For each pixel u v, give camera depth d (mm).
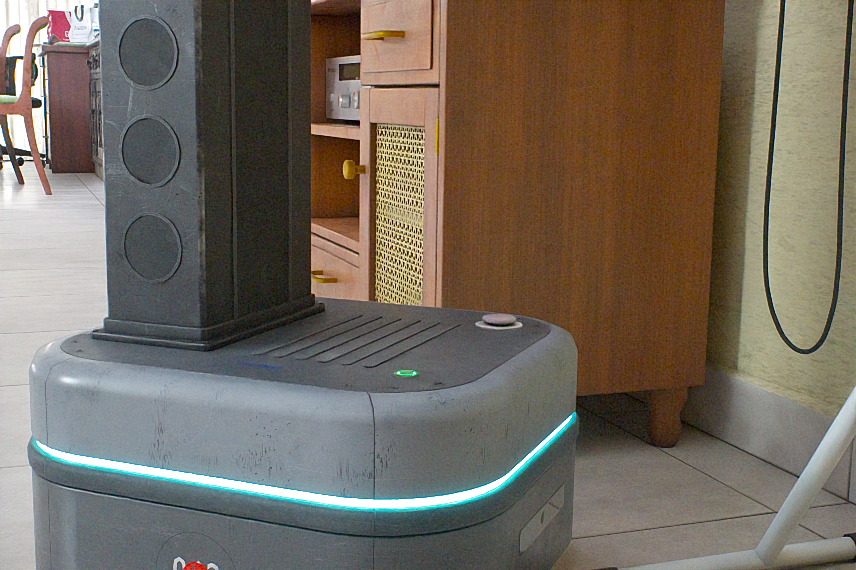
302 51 1165
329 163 2188
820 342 1345
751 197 1560
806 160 1449
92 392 960
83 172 7052
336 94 2085
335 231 1977
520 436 968
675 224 1531
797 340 1481
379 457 874
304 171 1188
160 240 1039
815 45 1424
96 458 969
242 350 1033
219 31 1022
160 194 1033
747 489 1436
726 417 1624
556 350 1081
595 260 1498
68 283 2930
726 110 1605
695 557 1219
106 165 1051
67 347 1035
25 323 2410
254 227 1103
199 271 1029
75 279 2995
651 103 1490
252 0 1069
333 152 2188
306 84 1178
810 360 1458
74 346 1039
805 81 1445
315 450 884
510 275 1460
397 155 1609
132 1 1015
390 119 1590
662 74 1489
